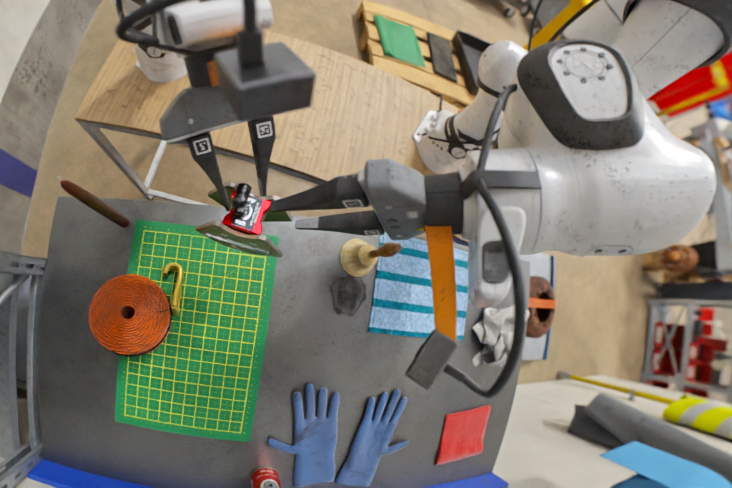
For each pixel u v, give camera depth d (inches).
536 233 5.14
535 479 18.99
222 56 4.88
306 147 25.95
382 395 21.35
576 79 3.50
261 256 22.07
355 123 26.06
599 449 20.07
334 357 21.86
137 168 58.48
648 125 2.70
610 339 56.32
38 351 22.70
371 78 26.30
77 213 22.35
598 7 5.71
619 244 3.66
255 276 22.01
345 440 21.58
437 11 60.83
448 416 21.39
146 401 21.66
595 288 57.11
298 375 21.82
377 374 21.79
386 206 7.72
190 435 21.65
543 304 43.29
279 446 21.11
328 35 59.93
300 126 26.04
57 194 58.36
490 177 5.44
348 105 26.15
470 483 20.22
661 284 55.54
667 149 2.44
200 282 22.00
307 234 22.23
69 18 51.21
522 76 4.82
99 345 21.94
